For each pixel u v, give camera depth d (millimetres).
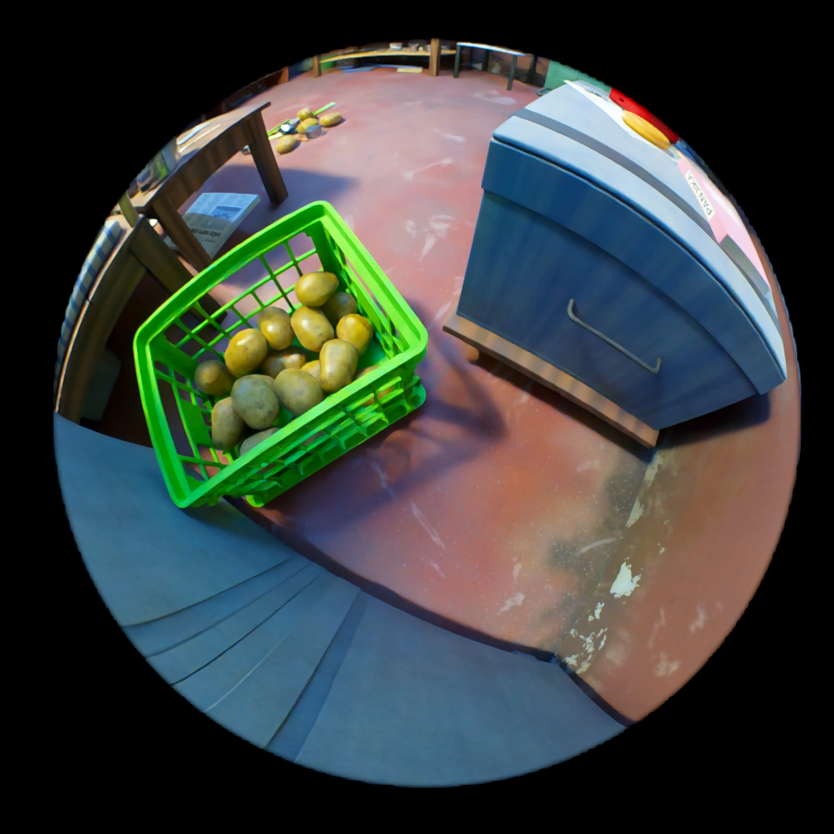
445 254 791
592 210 257
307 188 842
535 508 672
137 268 390
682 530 460
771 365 217
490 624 617
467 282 494
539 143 223
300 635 282
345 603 433
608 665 410
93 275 272
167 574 221
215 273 462
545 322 484
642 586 484
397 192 838
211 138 392
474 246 409
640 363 389
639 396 506
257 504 629
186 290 442
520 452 695
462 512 667
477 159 889
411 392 653
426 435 697
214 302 671
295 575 443
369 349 699
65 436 191
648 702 213
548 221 307
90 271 250
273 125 968
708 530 384
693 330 304
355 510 661
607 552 653
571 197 257
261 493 609
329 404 404
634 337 392
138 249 358
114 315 383
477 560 647
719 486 406
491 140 237
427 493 673
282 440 418
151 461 434
